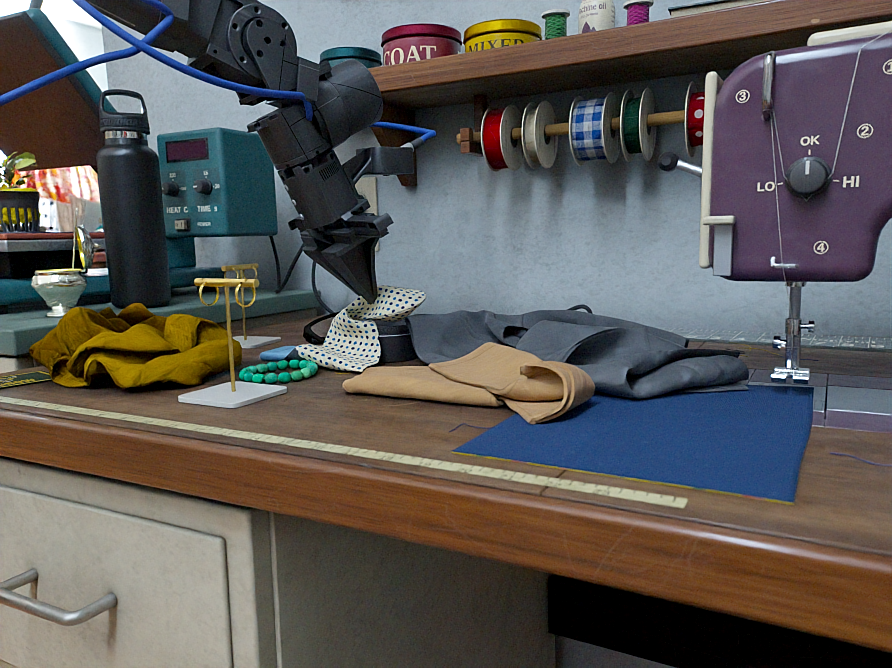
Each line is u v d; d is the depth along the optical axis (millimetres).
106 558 539
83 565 554
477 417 496
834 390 553
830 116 466
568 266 978
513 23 849
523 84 893
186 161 1013
